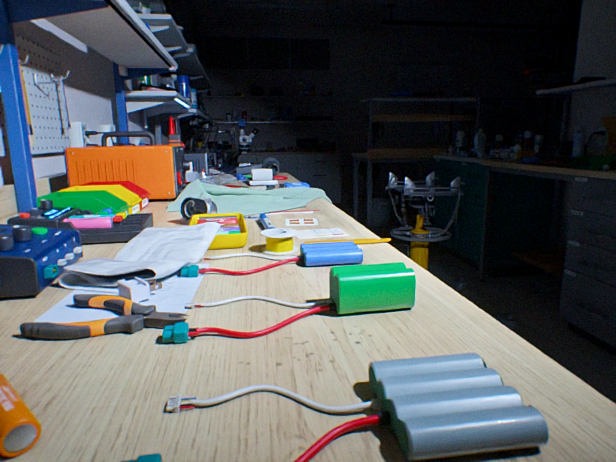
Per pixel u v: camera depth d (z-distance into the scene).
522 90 7.243
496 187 3.111
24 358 0.305
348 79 6.757
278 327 0.345
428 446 0.197
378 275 0.370
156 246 0.544
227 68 6.412
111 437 0.223
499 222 3.169
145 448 0.215
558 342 2.225
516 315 2.567
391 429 0.223
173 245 0.539
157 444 0.217
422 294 0.421
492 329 0.342
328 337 0.333
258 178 1.407
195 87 4.104
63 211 0.677
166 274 0.450
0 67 0.866
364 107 6.880
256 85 6.558
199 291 0.436
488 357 0.299
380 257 0.552
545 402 0.248
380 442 0.217
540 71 3.707
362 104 6.866
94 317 0.374
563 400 0.249
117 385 0.270
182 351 0.313
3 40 0.858
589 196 2.096
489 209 3.058
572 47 7.237
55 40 1.252
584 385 0.264
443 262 3.669
